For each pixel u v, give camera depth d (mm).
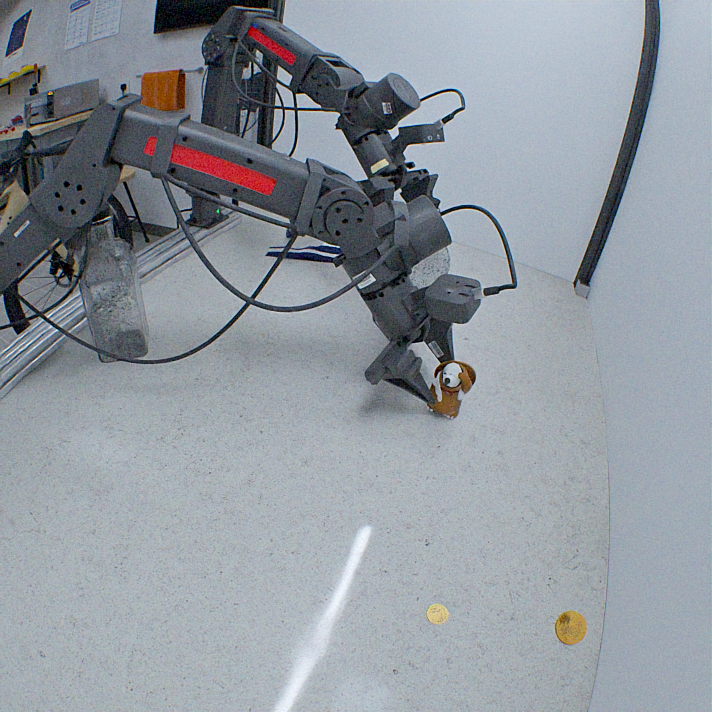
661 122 504
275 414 496
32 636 237
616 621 301
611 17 499
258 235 860
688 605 208
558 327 731
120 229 1565
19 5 1389
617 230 714
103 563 320
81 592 291
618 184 705
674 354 390
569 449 505
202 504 392
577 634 313
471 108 756
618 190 712
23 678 196
